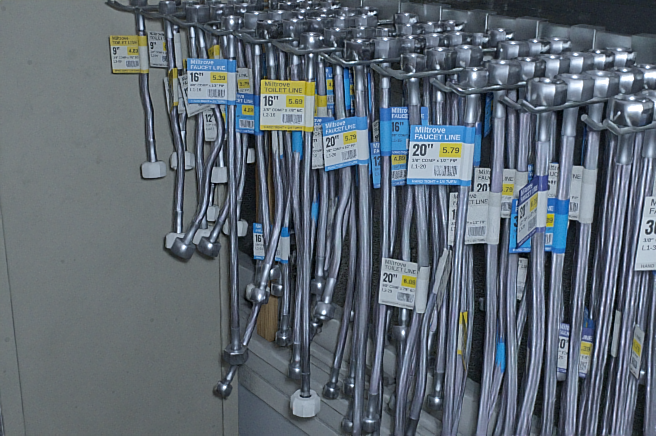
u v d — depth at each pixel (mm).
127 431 1482
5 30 1179
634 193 753
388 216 863
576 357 769
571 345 765
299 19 923
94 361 1405
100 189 1328
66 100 1257
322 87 954
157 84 1338
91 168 1310
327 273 1029
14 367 1318
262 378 1572
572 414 780
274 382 1548
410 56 736
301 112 869
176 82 1082
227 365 1572
